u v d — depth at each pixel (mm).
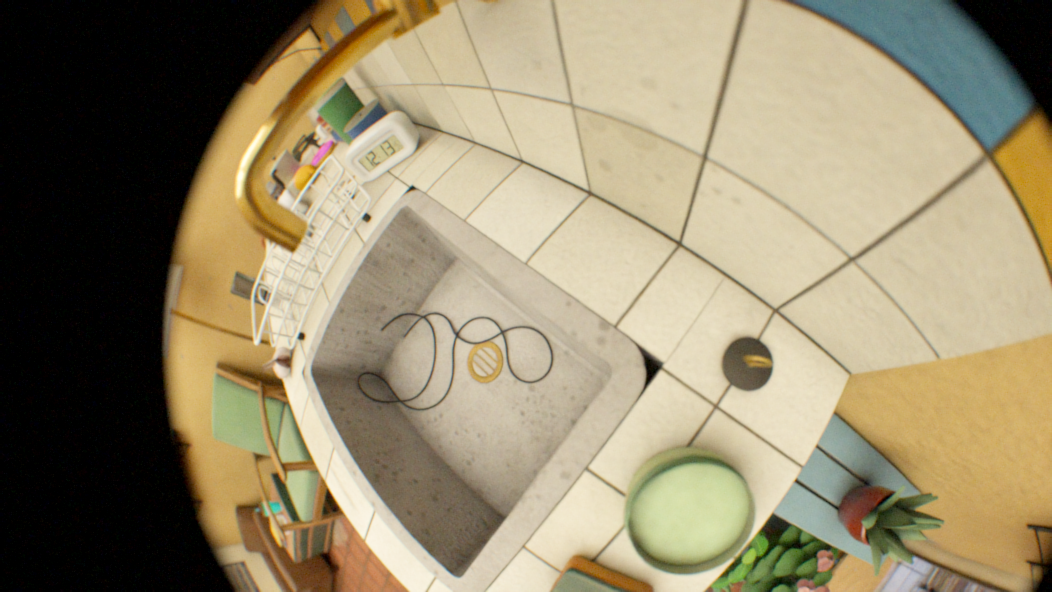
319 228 258
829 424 352
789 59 64
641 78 116
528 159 278
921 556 603
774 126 102
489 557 207
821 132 87
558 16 84
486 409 398
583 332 249
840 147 87
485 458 384
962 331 96
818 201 124
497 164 293
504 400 401
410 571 197
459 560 228
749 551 361
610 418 235
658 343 249
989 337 76
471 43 118
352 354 321
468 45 120
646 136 161
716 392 241
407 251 338
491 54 129
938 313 107
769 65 72
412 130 276
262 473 594
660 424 236
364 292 299
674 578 207
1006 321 59
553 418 397
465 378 407
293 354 248
